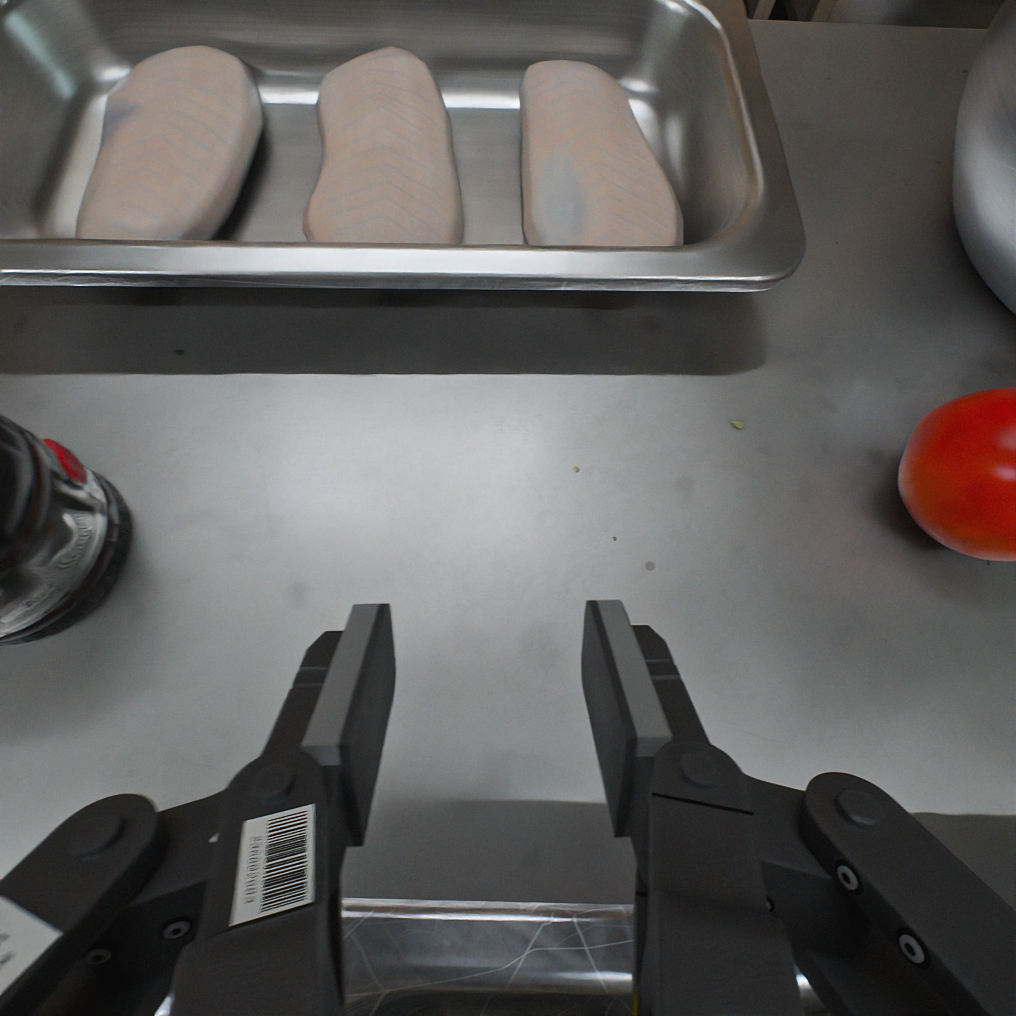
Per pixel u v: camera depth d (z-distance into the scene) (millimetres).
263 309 231
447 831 167
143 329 225
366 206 225
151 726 175
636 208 234
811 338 235
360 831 89
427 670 183
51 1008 69
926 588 199
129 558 193
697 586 196
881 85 295
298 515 200
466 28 262
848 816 70
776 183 212
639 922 78
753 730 180
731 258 199
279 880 63
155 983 71
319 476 206
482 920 127
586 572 197
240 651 183
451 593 192
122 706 176
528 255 195
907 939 60
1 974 55
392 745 175
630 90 277
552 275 193
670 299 240
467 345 228
